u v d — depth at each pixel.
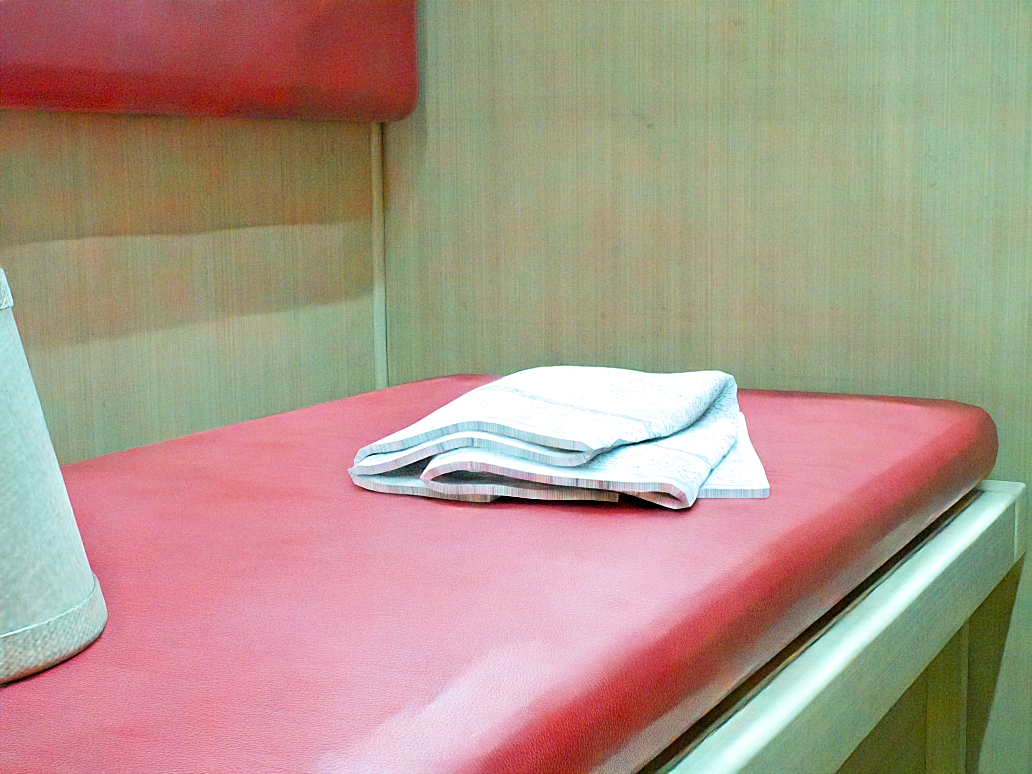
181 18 0.861
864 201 0.981
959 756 0.967
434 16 1.105
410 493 0.677
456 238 1.120
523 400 0.723
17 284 0.840
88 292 0.888
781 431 0.835
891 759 0.898
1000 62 0.933
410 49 1.072
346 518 0.632
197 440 0.823
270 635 0.477
